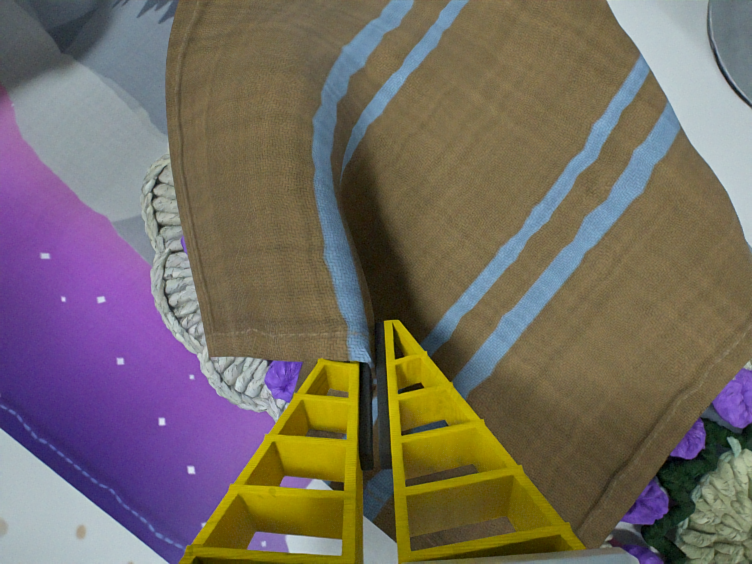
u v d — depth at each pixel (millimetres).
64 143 126
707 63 151
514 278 129
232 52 118
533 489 62
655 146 124
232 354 112
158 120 135
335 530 68
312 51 118
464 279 130
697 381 129
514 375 129
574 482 128
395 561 126
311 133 104
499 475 64
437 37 138
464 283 130
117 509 128
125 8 133
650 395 130
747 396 133
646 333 130
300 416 81
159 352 133
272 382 126
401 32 136
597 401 131
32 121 126
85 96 127
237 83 111
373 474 123
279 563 56
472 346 128
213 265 115
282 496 64
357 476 68
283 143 100
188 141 121
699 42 152
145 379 132
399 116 134
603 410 131
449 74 135
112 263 134
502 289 129
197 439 131
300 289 92
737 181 148
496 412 129
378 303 130
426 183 134
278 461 75
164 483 130
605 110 128
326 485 132
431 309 130
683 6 153
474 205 132
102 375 131
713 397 129
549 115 132
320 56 119
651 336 130
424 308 130
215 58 120
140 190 135
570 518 127
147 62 131
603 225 128
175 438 131
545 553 54
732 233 124
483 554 57
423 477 124
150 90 133
